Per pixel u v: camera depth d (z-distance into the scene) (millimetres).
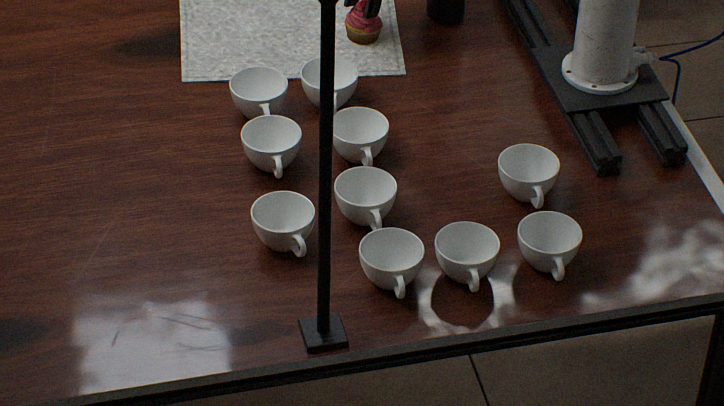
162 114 2801
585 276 2531
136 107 2813
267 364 2377
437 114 2820
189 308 2458
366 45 2956
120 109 2808
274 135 2721
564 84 2814
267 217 2574
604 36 2738
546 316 2464
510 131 2791
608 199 2666
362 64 2914
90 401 2336
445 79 2894
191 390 2396
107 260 2530
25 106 2808
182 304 2464
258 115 2763
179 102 2827
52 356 2378
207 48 2937
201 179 2678
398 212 2630
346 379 3465
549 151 2657
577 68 2808
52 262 2524
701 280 2531
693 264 2557
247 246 2562
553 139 2777
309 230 2525
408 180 2689
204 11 3022
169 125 2779
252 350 2397
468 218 2623
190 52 2927
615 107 2779
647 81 2826
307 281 2507
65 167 2691
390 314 2459
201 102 2828
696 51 4370
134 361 2375
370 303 2475
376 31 2942
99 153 2720
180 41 2958
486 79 2897
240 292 2486
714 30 4444
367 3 2904
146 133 2762
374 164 2717
